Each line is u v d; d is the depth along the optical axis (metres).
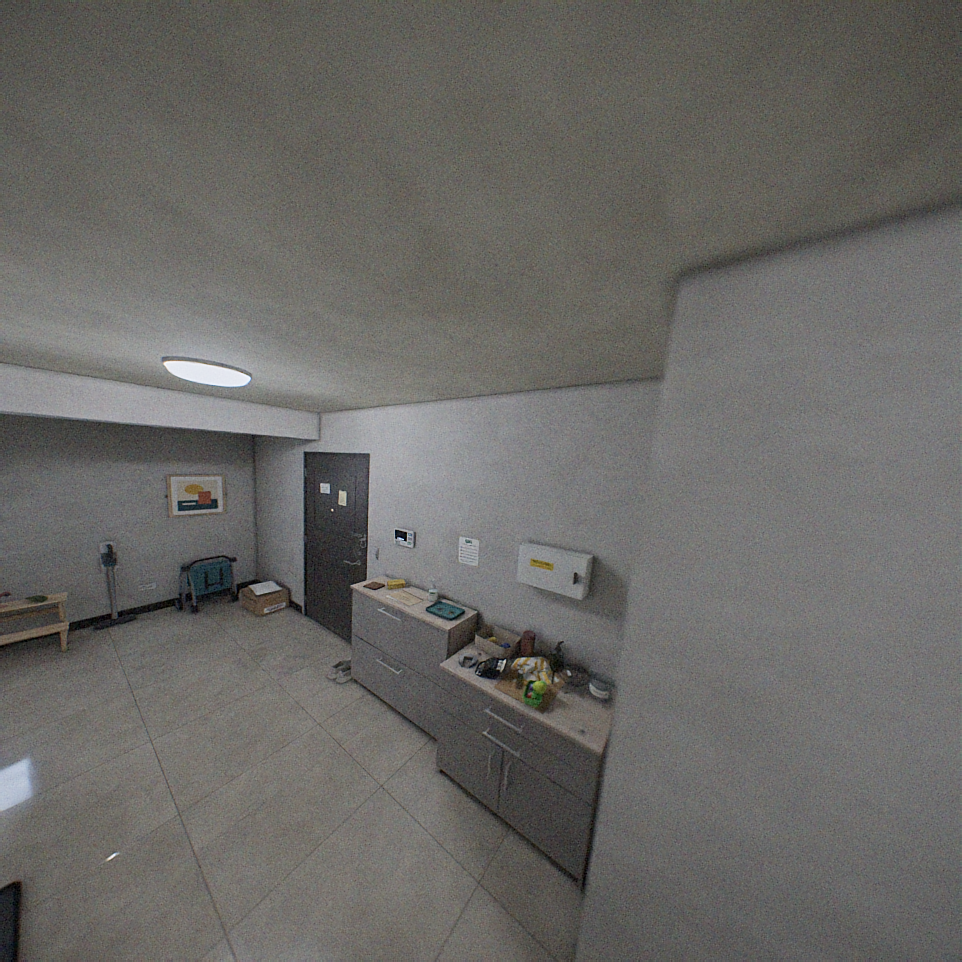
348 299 0.737
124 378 1.696
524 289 0.660
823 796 0.528
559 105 0.322
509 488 1.660
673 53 0.278
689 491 0.607
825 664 0.515
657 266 0.567
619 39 0.270
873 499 0.473
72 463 2.563
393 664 1.916
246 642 2.633
